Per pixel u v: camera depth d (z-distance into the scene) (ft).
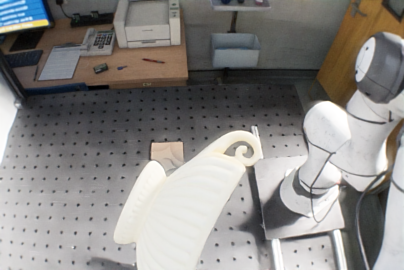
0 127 3.178
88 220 2.789
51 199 2.892
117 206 2.894
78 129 3.429
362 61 1.035
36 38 5.096
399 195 0.705
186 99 3.742
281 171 3.084
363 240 5.327
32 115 3.538
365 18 4.698
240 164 1.195
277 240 2.666
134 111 3.608
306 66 7.637
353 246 5.265
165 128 3.485
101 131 3.441
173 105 3.679
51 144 3.314
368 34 4.762
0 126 3.179
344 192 5.997
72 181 3.030
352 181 1.861
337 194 2.898
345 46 5.593
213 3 4.391
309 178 2.347
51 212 2.807
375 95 1.005
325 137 1.963
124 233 1.149
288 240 2.728
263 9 4.308
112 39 4.890
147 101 3.707
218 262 2.638
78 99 3.706
